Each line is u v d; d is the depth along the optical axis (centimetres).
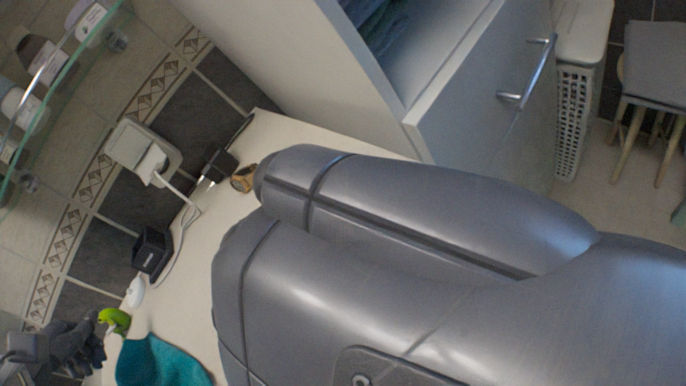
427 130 25.0
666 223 54.8
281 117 39.6
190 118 42.5
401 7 30.9
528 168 50.3
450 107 25.9
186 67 38.7
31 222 30.3
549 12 34.2
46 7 21.4
